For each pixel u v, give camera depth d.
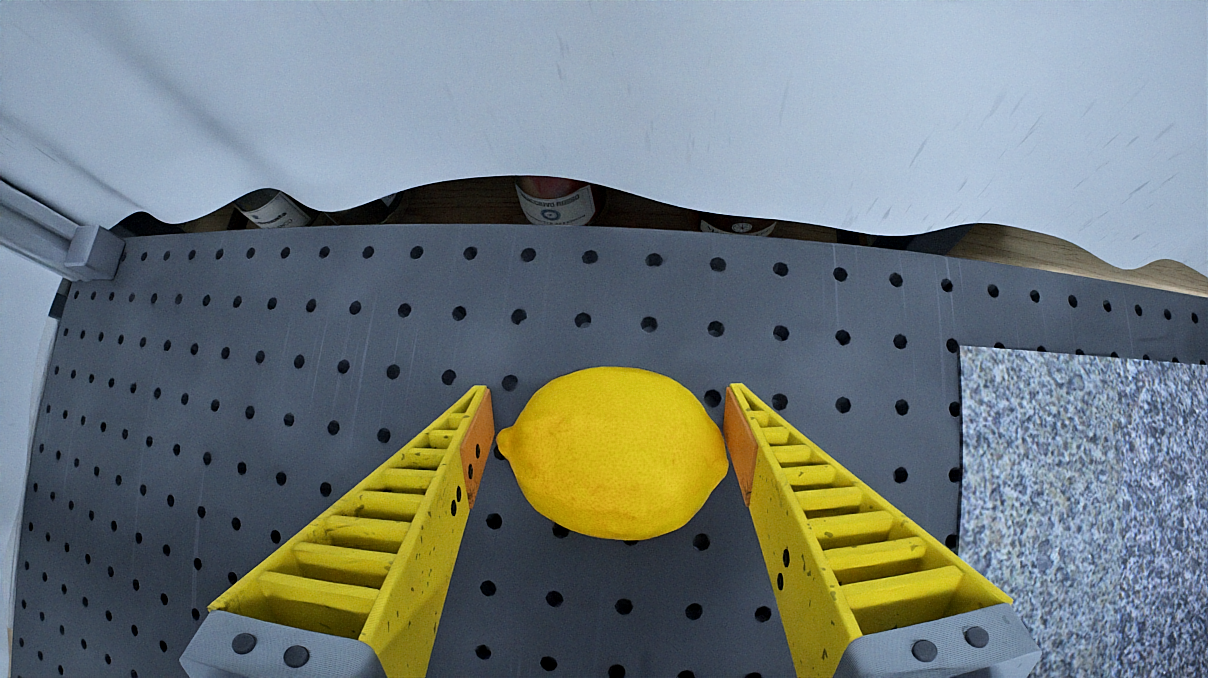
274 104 0.169
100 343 0.244
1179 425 0.174
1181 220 0.153
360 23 0.146
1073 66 0.111
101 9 0.107
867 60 0.130
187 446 0.220
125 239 0.264
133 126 0.181
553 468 0.156
